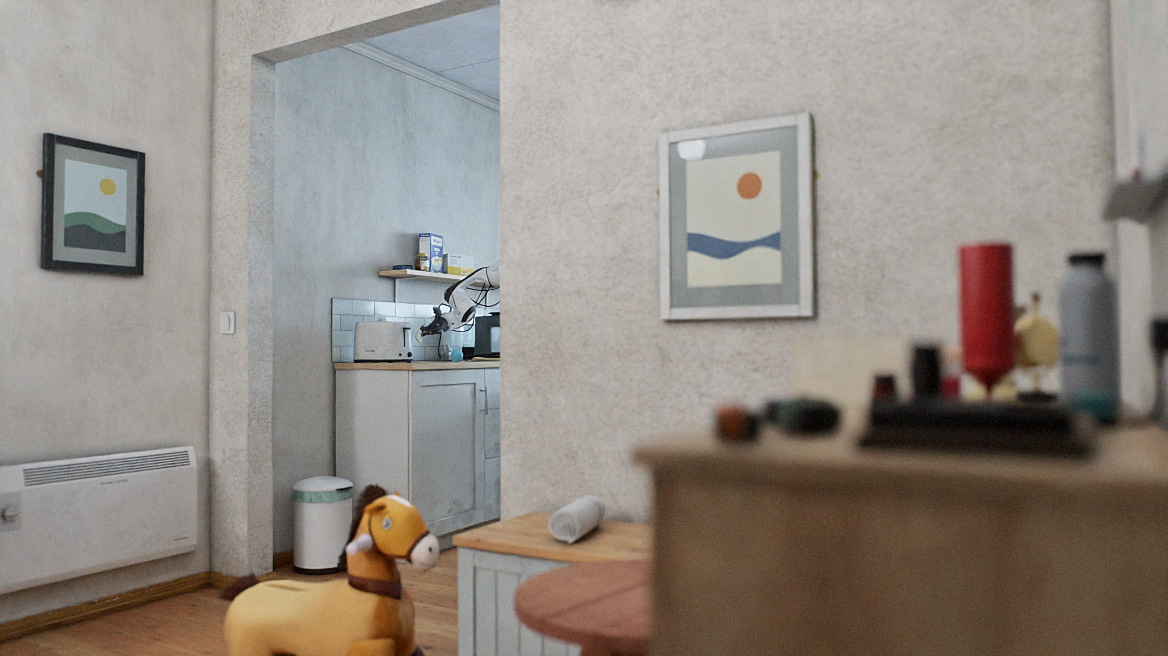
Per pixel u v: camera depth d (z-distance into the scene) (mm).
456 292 4135
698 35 2300
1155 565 571
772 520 709
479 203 4911
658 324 2343
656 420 2340
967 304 1212
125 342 3026
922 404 727
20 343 2709
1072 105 1842
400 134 4329
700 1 2299
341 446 3858
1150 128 1025
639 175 2382
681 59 2324
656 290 2348
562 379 2497
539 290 2544
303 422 3742
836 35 2110
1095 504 590
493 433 4173
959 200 1958
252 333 3234
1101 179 1811
